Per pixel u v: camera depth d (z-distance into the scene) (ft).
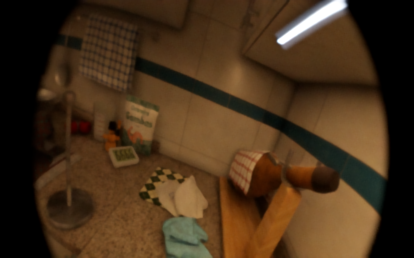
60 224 1.185
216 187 2.766
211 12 2.411
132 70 2.608
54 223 1.166
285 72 2.324
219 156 3.019
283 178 1.235
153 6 1.778
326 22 0.797
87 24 2.315
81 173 1.838
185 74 2.678
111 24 2.318
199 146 2.991
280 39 1.250
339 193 1.292
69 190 1.325
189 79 2.695
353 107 1.332
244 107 2.762
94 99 2.869
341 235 1.153
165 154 3.073
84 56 2.462
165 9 1.755
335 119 1.551
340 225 1.192
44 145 1.887
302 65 1.689
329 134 1.596
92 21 2.303
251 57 2.388
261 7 1.383
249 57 2.440
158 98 2.807
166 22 2.315
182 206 1.936
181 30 2.482
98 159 2.197
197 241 1.562
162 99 2.808
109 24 2.316
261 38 1.516
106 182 1.900
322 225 1.388
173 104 2.819
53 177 1.566
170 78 2.708
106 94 2.834
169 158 3.021
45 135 1.707
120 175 2.112
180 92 2.760
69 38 2.577
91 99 2.872
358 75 1.145
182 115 2.860
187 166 3.015
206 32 2.494
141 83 2.754
